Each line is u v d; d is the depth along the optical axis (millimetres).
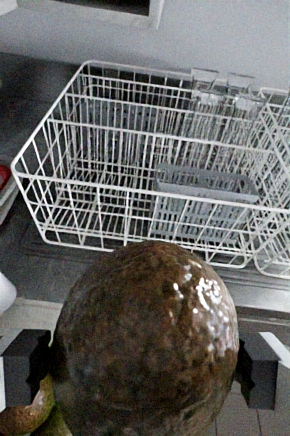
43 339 84
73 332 71
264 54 709
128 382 60
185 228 497
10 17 701
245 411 1069
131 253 81
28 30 721
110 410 61
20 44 754
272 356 75
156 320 62
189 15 655
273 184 509
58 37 728
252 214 582
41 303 433
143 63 761
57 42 738
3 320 408
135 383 59
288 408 71
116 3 474
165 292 66
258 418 1060
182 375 60
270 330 682
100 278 76
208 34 684
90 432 66
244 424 1040
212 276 79
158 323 62
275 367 73
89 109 577
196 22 665
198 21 663
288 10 628
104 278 75
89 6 434
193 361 61
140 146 628
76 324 71
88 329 67
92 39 723
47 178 349
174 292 66
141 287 68
